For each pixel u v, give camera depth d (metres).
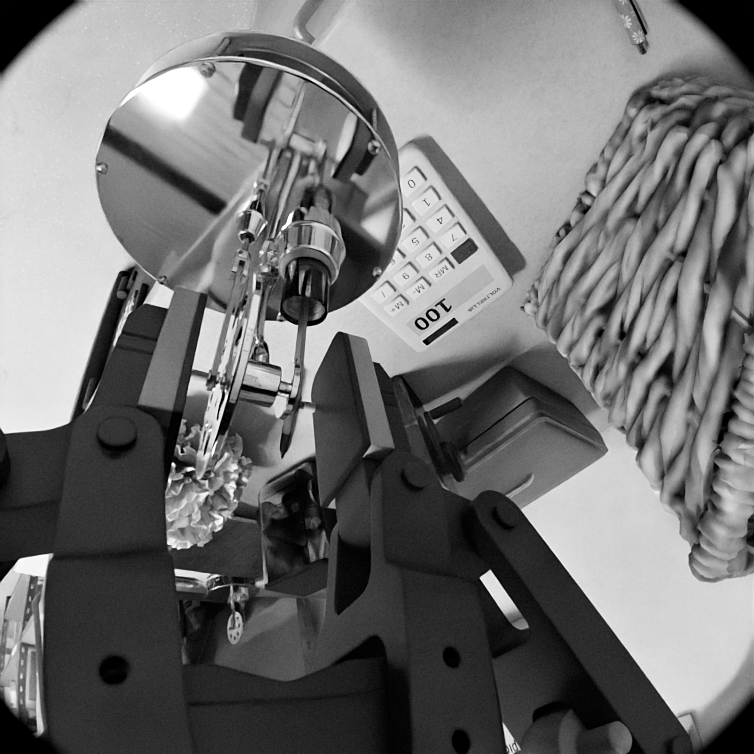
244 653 1.091
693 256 0.216
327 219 0.126
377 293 0.317
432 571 0.061
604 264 0.282
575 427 0.440
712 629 0.444
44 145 0.765
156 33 0.685
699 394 0.219
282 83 0.093
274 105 0.097
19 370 1.141
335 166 0.112
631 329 0.261
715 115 0.213
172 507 0.359
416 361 0.409
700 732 0.401
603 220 0.284
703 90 0.230
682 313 0.225
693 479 0.222
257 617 1.102
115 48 0.682
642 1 0.213
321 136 0.104
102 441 0.052
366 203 0.122
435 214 0.281
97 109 0.750
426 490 0.073
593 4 0.213
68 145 0.781
